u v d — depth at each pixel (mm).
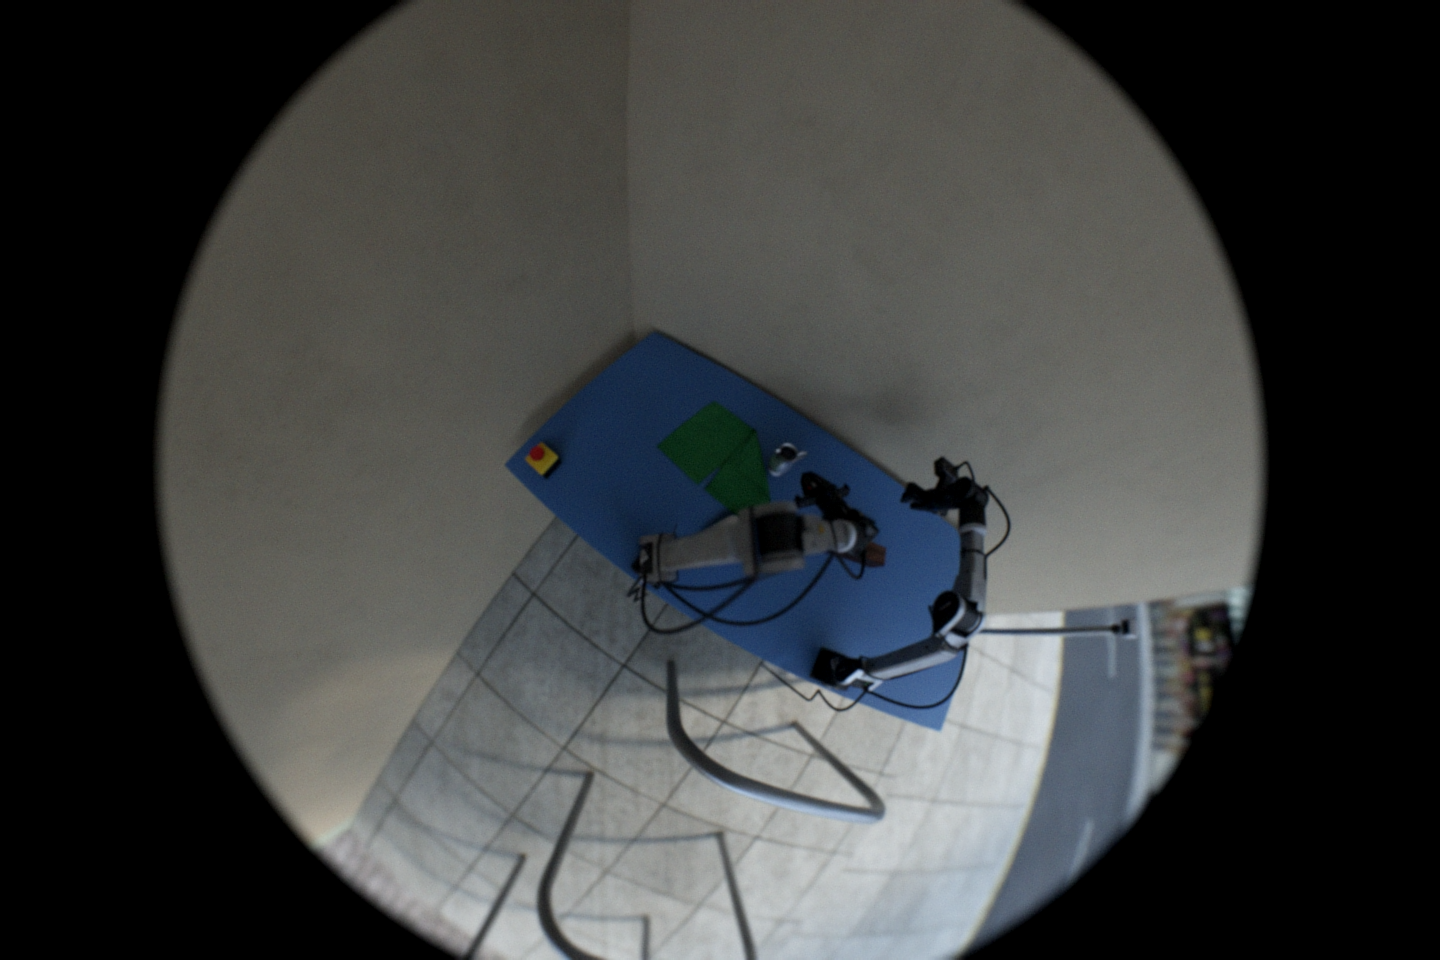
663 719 992
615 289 826
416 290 302
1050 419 394
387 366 321
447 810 452
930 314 459
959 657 595
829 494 566
